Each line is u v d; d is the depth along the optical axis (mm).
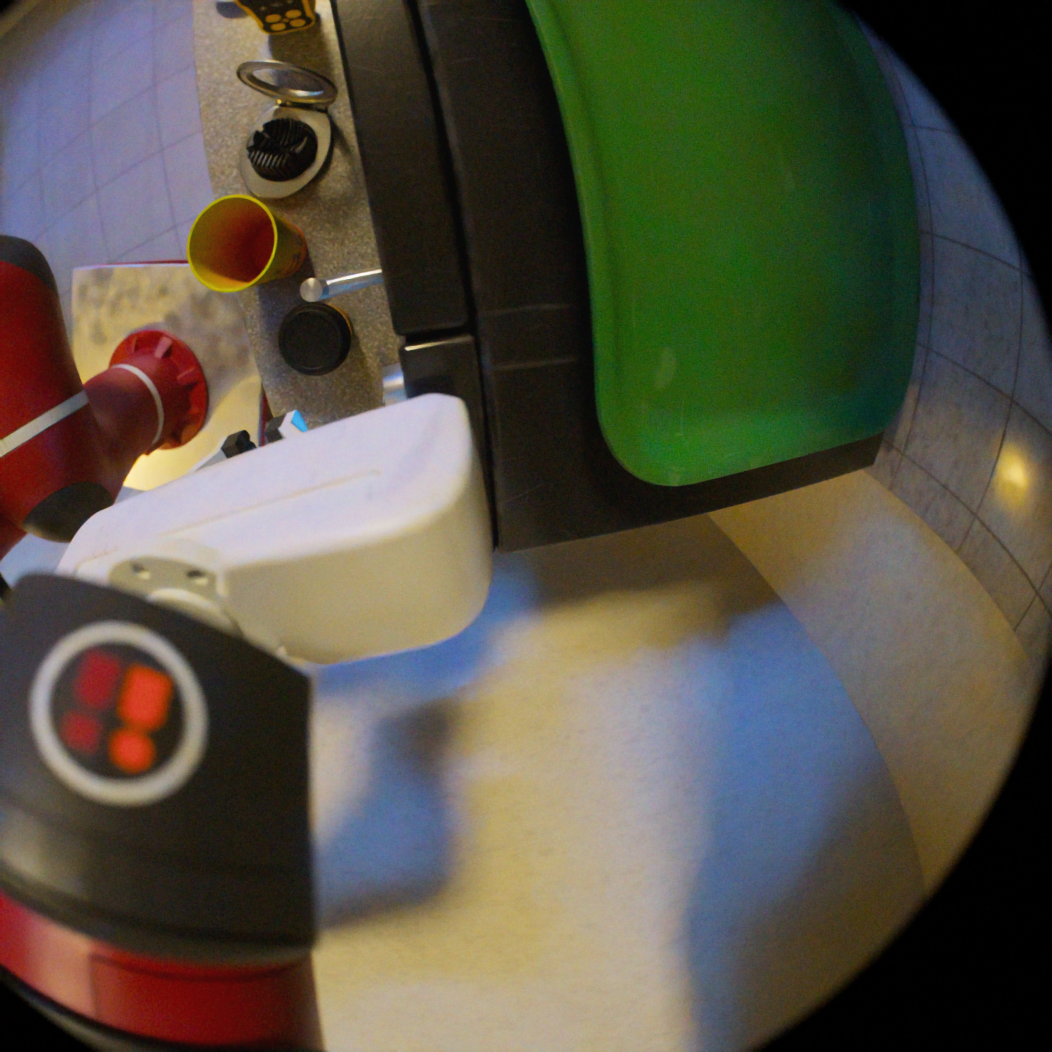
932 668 105
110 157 718
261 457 130
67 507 230
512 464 164
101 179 759
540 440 158
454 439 98
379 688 395
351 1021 93
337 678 413
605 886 180
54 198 730
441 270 122
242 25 166
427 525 78
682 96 72
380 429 121
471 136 93
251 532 81
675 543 494
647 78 70
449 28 66
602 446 161
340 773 312
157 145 748
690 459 146
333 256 348
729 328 127
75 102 493
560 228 112
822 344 126
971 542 78
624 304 124
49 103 428
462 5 59
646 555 489
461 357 140
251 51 194
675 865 174
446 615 98
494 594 488
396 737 342
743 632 343
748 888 123
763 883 118
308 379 420
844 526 250
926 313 94
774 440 143
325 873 223
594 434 158
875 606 199
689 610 394
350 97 84
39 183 658
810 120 56
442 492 81
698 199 98
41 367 185
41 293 173
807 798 160
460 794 282
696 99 71
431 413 118
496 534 189
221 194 294
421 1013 103
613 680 349
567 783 271
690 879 157
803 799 162
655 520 186
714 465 144
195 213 930
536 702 350
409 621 96
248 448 186
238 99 231
